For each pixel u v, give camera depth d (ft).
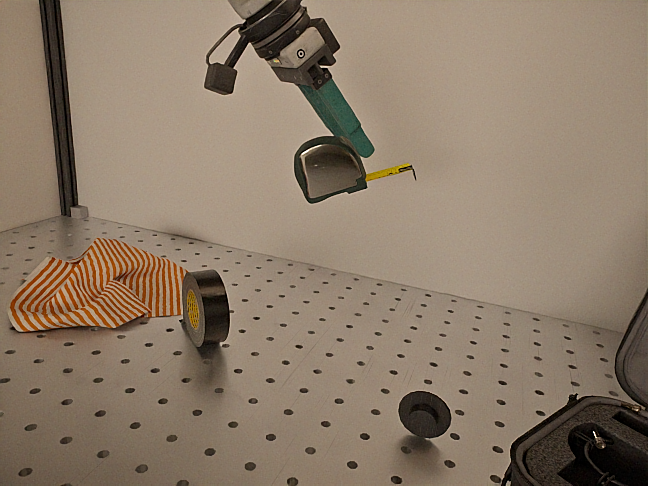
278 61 1.708
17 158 3.828
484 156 3.086
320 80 1.701
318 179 1.920
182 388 2.238
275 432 2.023
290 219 3.667
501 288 3.281
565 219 3.032
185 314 2.661
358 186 1.931
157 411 2.085
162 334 2.644
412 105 3.146
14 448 1.847
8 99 3.678
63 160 4.113
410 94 3.132
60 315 2.584
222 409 2.127
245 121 3.569
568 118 2.876
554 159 2.960
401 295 3.341
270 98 3.456
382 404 2.246
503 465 1.962
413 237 3.386
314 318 2.942
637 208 2.888
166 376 2.310
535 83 2.883
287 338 2.707
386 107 3.204
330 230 3.582
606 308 3.097
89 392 2.165
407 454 1.970
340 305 3.128
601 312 3.113
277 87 3.416
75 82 3.974
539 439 1.684
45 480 1.725
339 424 2.099
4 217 3.820
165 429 1.991
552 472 1.549
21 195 3.916
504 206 3.129
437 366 2.573
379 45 3.114
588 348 2.885
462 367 2.584
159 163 3.921
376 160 3.324
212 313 2.394
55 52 3.847
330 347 2.657
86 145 4.114
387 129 3.241
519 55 2.871
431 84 3.074
